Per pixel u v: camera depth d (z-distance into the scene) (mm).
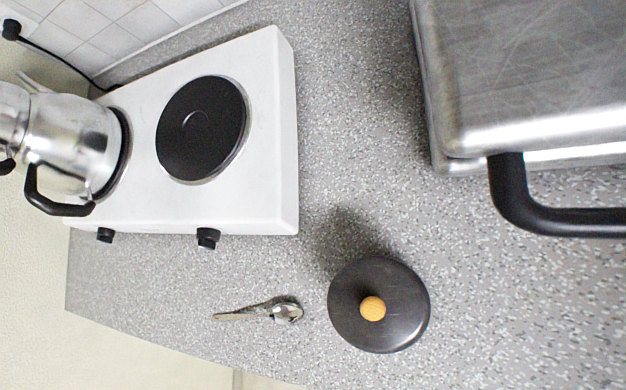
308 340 350
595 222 167
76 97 457
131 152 492
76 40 618
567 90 167
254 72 372
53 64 700
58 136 414
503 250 252
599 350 213
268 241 406
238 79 386
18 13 526
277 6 455
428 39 224
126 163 491
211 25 538
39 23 559
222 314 427
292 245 385
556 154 213
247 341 398
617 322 211
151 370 891
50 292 664
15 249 609
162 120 446
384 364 295
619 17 162
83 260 659
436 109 218
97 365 742
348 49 376
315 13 413
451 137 204
